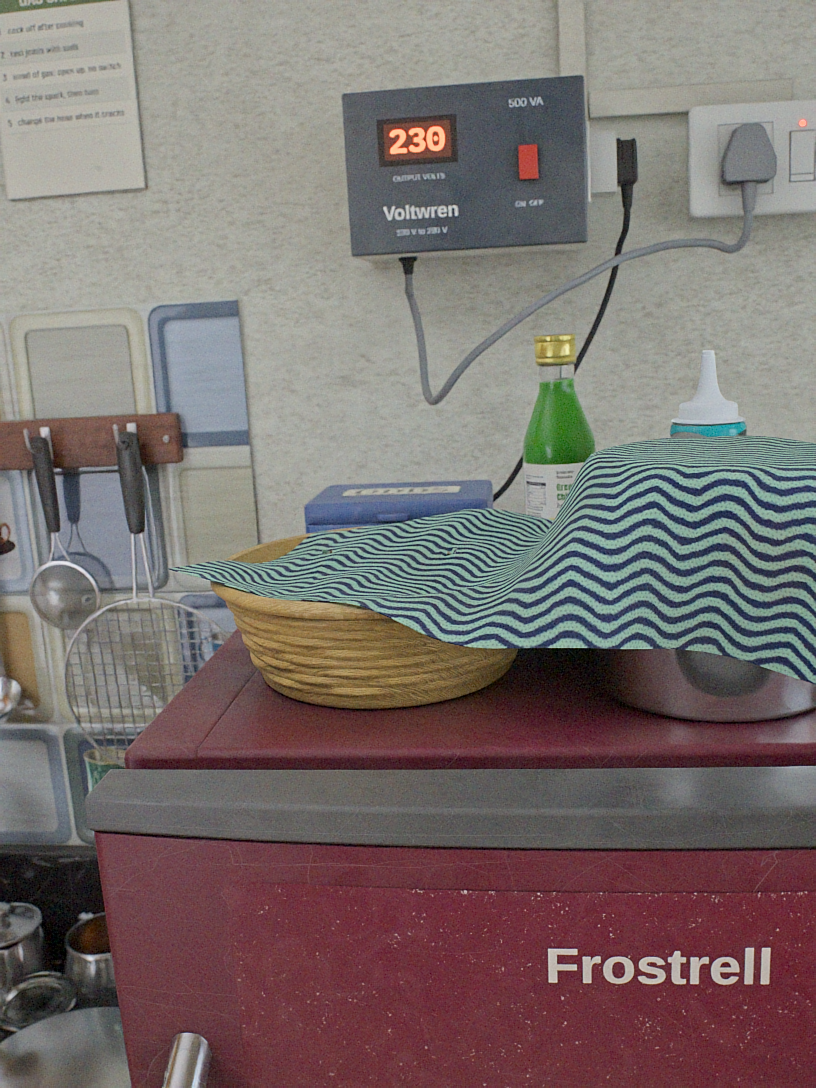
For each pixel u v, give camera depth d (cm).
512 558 62.0
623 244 94.4
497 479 104.3
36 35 99.2
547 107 86.4
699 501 49.6
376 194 89.5
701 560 50.2
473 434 103.6
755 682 51.6
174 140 100.6
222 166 100.6
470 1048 48.0
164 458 105.2
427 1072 48.7
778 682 51.8
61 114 100.7
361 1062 49.1
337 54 97.2
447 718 55.3
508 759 51.0
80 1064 92.2
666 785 46.6
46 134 101.3
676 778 47.3
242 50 98.1
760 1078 46.6
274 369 104.4
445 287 100.8
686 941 45.5
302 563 64.8
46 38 99.2
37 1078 90.6
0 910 108.8
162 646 111.6
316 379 104.1
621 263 98.5
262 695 60.2
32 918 110.9
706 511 49.6
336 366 103.6
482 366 102.0
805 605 49.0
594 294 99.4
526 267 99.5
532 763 50.9
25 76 100.2
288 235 101.4
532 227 88.6
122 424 104.9
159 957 50.0
